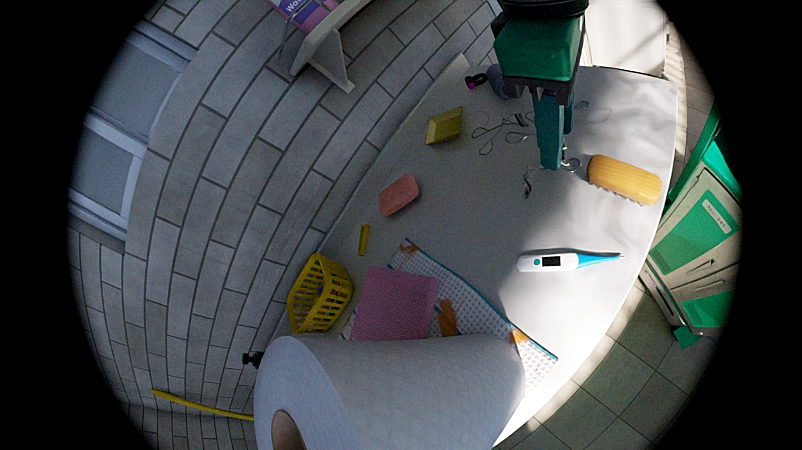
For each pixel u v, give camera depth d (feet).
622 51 2.236
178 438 0.923
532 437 1.936
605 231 0.609
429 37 1.294
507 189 0.964
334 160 1.398
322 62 0.986
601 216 0.635
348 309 1.367
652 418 0.938
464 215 1.073
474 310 0.847
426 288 0.947
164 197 0.813
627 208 0.566
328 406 0.183
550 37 0.238
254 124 1.003
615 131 0.656
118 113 0.528
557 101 0.348
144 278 0.831
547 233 0.771
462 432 0.230
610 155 0.658
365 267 1.413
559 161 0.645
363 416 0.171
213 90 0.769
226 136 0.933
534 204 0.849
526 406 0.551
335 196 1.521
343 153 1.411
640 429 0.976
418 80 1.440
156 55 0.540
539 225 0.805
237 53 0.745
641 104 0.565
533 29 0.264
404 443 0.166
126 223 0.755
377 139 1.502
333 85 1.154
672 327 1.316
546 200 0.817
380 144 1.533
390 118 1.477
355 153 1.460
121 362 0.697
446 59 1.463
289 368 0.257
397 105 1.456
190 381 1.265
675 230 0.886
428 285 0.946
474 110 1.311
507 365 0.519
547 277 0.712
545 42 0.245
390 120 1.485
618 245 0.559
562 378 0.522
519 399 0.489
